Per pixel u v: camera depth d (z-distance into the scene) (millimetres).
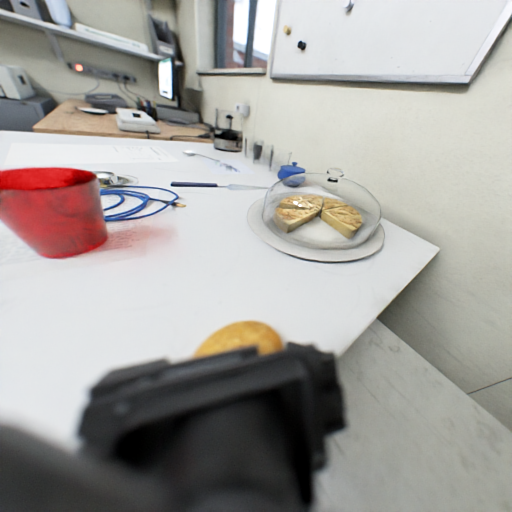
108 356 157
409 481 203
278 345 171
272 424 88
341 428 127
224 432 78
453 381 494
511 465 228
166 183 457
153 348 168
